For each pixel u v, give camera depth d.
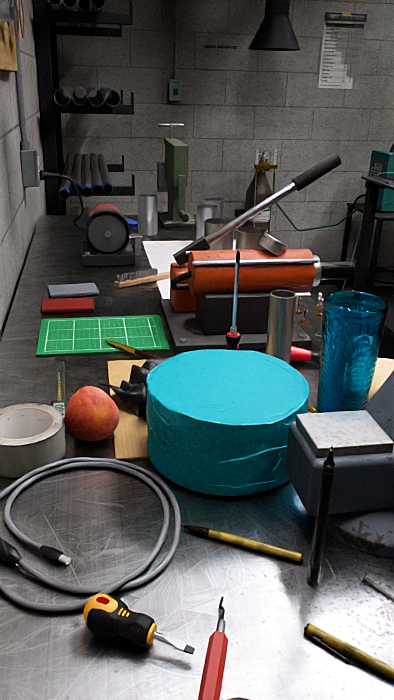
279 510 0.694
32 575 0.594
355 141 4.096
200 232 1.764
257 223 3.971
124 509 0.689
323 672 0.504
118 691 0.483
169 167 2.062
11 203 1.520
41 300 1.329
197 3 3.608
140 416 0.871
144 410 0.861
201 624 0.545
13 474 0.732
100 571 0.601
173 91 3.733
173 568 0.607
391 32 3.853
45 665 0.503
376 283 3.975
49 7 3.129
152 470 0.759
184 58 3.717
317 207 4.238
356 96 3.977
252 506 0.699
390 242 4.437
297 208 4.218
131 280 1.436
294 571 0.608
